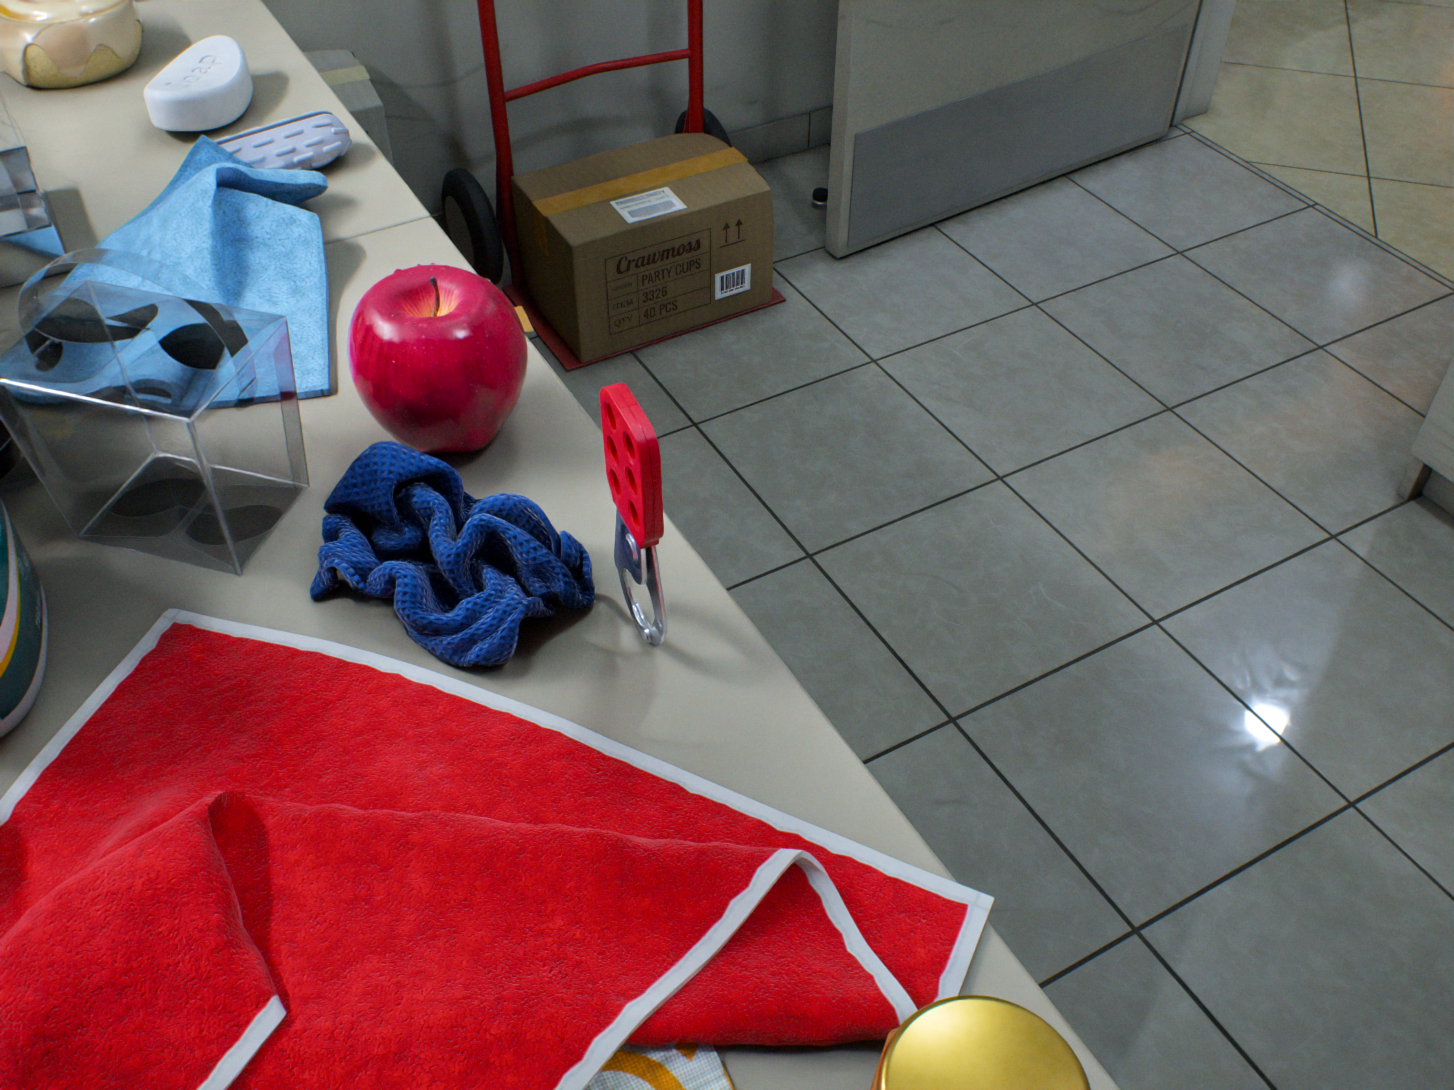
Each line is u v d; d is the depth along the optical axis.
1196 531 1.902
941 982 0.437
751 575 1.837
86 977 0.413
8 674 0.497
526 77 2.303
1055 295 2.326
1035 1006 0.433
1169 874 1.503
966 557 1.863
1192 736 1.642
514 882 0.453
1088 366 2.180
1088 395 2.125
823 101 2.653
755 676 0.532
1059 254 2.420
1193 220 2.505
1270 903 1.477
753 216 2.160
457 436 0.602
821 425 2.069
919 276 2.367
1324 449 2.032
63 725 0.514
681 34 2.403
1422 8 3.200
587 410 2.094
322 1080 0.407
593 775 0.493
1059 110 2.492
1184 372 2.169
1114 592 1.816
